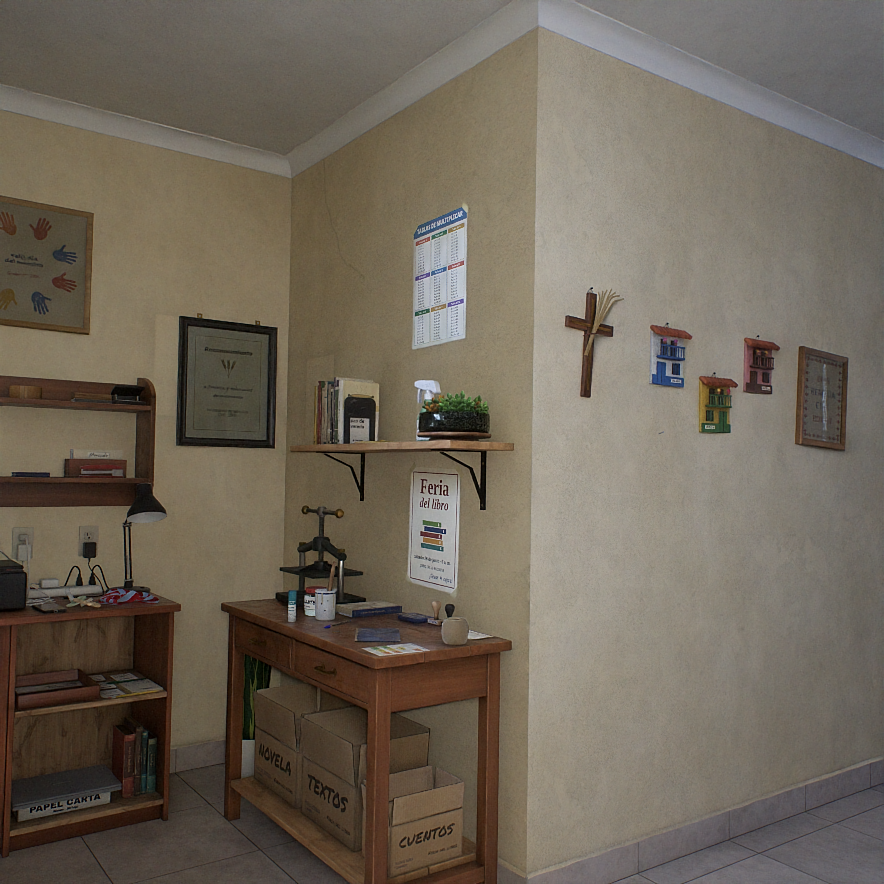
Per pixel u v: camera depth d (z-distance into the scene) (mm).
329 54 2774
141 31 2655
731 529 2930
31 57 2841
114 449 3307
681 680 2769
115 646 3263
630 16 2516
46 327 3153
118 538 3311
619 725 2601
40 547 3152
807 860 2747
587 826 2517
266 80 2967
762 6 2455
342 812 2479
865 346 3441
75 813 2820
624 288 2641
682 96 2811
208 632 3511
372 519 3110
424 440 2647
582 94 2547
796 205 3177
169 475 3427
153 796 2972
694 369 2829
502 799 2472
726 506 2916
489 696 2409
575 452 2511
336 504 3334
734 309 2956
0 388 3072
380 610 2820
